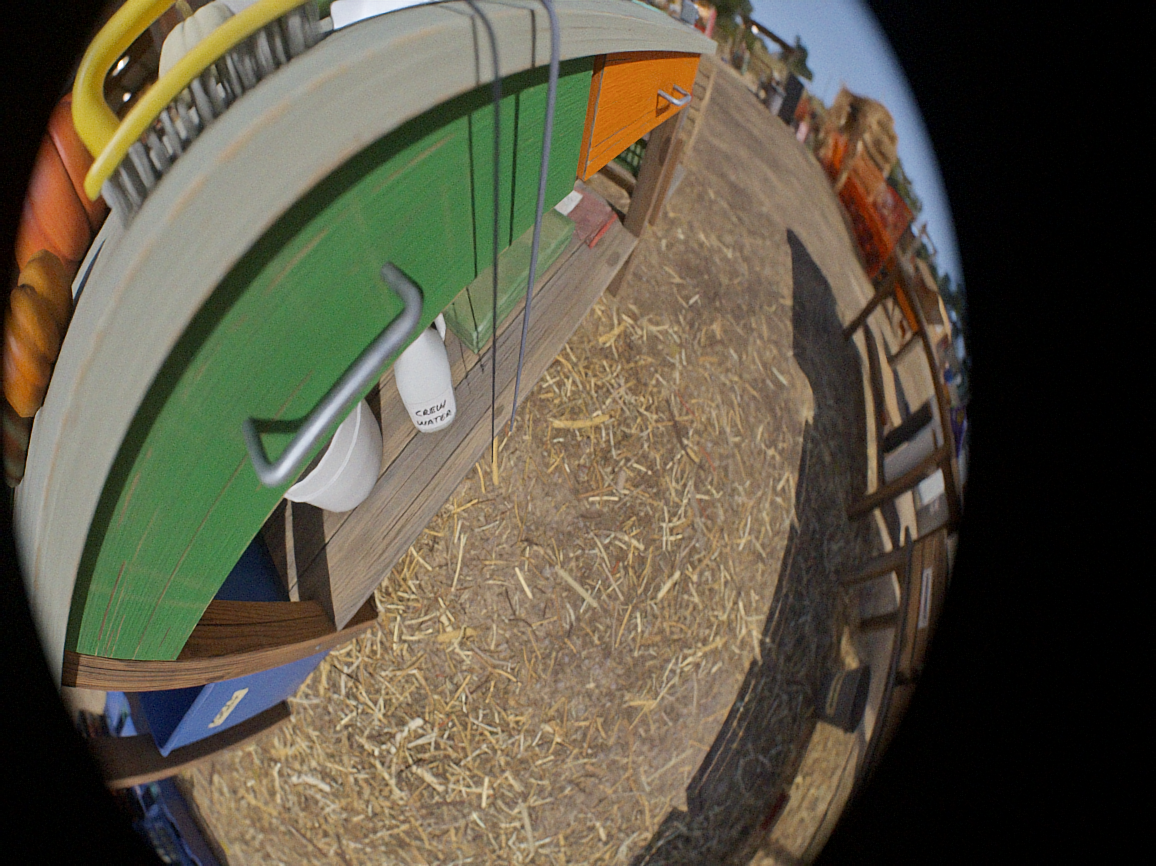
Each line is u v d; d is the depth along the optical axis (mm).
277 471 117
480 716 616
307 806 437
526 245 742
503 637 700
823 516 707
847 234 1934
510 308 735
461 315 672
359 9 106
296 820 399
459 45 92
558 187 266
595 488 843
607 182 1414
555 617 715
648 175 707
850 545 613
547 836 447
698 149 1765
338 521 566
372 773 528
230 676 217
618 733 569
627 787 490
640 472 854
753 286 1179
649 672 630
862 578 422
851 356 1037
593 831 437
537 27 109
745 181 1680
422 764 554
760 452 850
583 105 214
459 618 720
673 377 973
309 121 70
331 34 112
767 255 1305
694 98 1235
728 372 981
